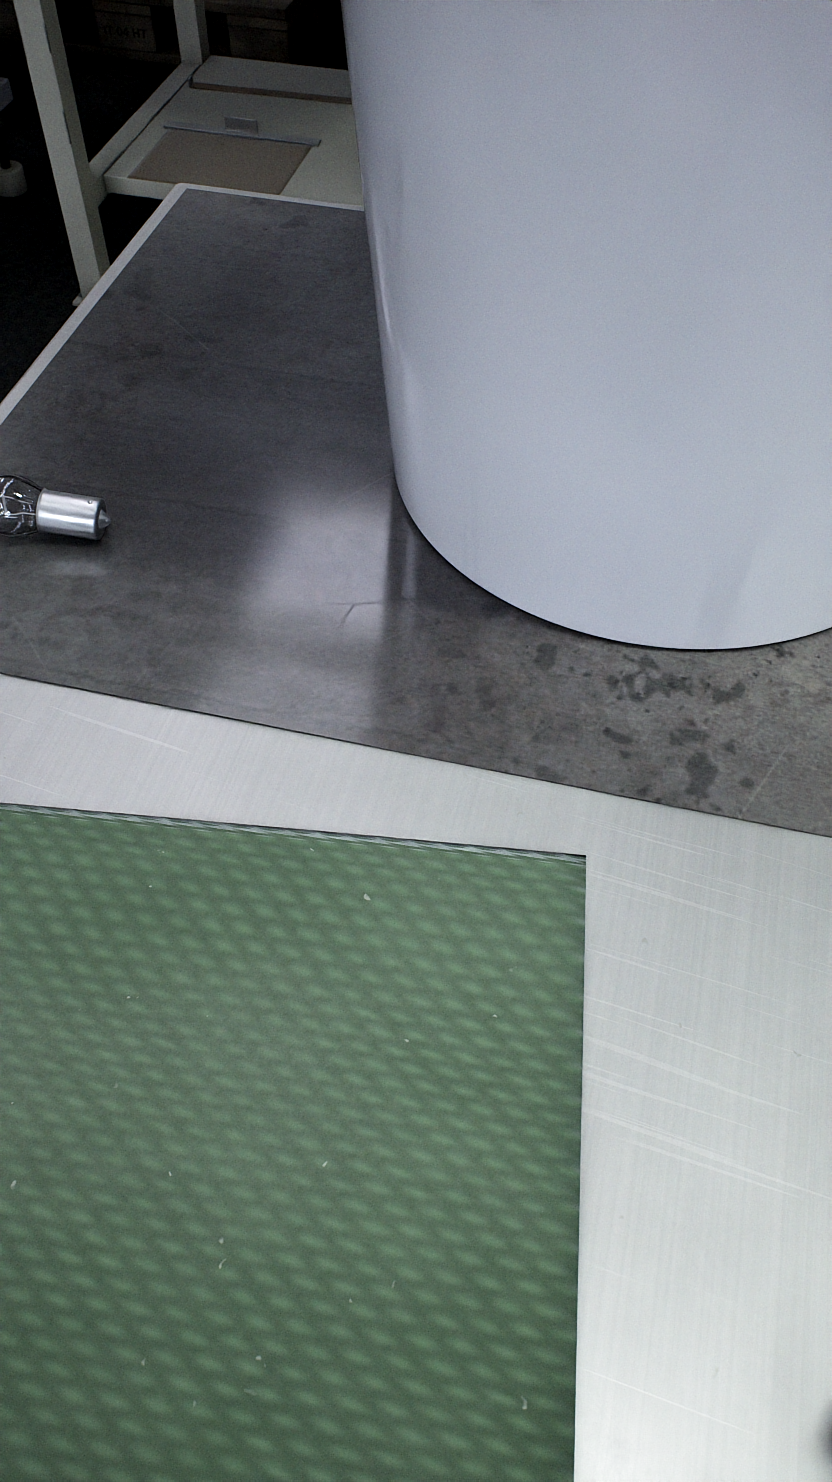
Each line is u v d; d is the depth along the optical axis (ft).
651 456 1.118
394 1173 0.961
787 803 1.205
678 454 1.109
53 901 1.122
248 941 1.096
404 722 1.270
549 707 1.285
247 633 1.352
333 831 1.183
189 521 1.474
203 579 1.408
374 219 1.192
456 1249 0.925
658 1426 0.855
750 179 0.888
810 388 1.038
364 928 1.106
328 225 1.945
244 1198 0.947
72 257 7.340
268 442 1.577
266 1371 0.869
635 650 1.340
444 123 0.984
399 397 1.329
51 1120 0.987
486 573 1.366
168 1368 0.870
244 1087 1.006
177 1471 0.829
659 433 1.095
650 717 1.277
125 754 1.243
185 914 1.114
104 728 1.265
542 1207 0.947
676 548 1.206
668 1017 1.058
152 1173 0.959
